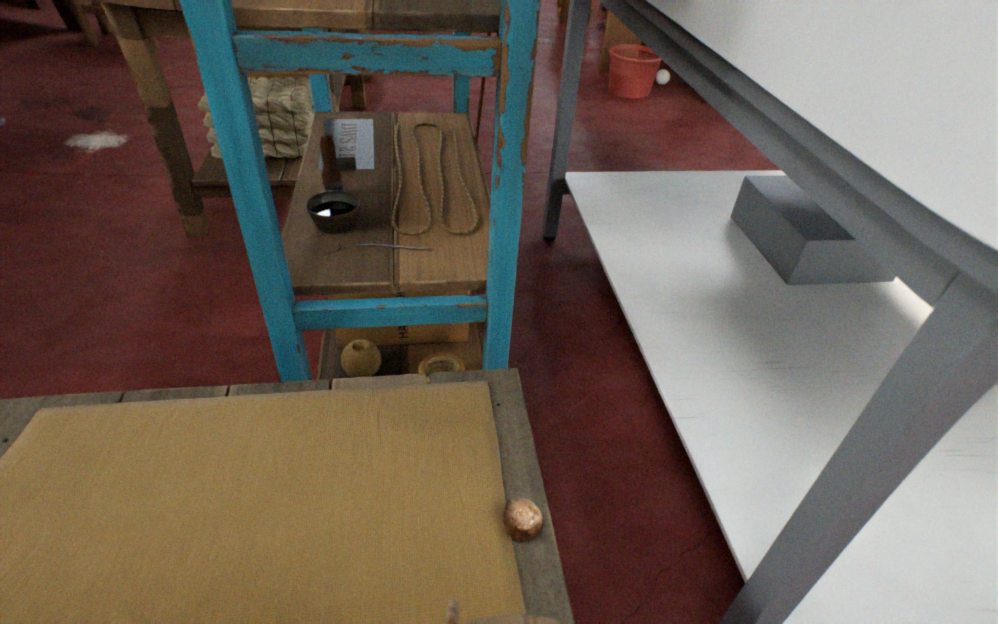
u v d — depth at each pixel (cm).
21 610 61.6
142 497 70.7
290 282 86.9
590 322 167.4
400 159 123.7
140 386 139.4
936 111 46.4
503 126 72.7
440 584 64.6
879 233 53.9
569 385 147.6
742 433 108.5
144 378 141.4
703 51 83.3
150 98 160.5
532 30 66.1
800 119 62.8
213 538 67.3
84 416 79.4
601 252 153.1
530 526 68.2
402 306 89.4
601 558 112.9
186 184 177.2
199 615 60.9
